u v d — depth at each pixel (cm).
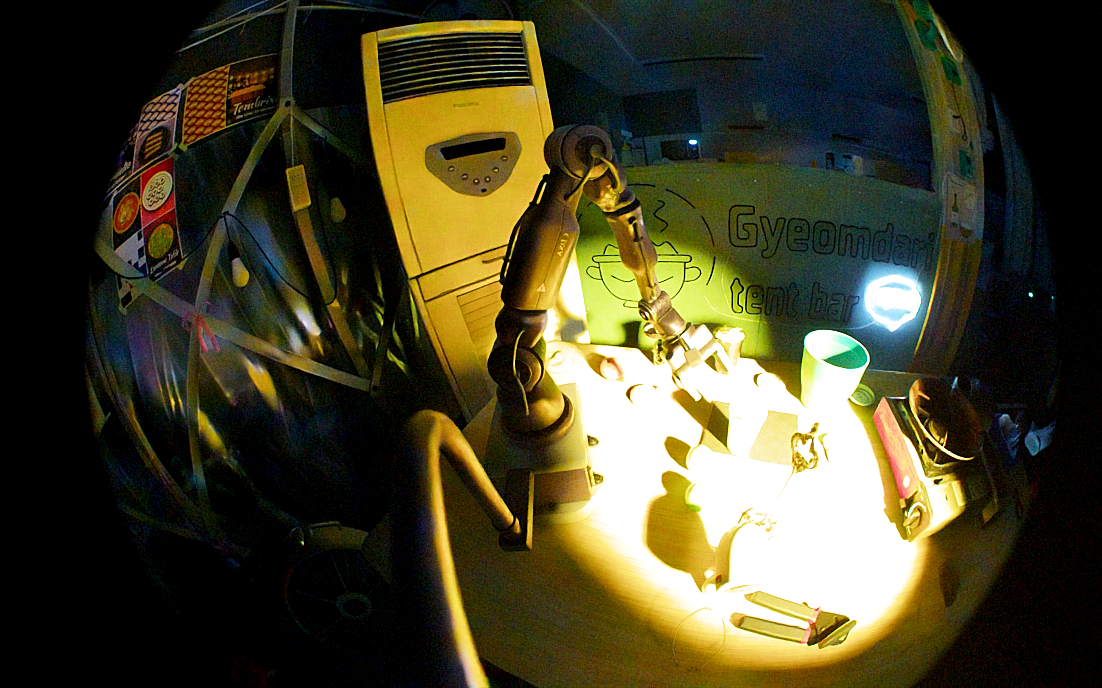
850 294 106.4
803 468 29.2
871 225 85.7
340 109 153.3
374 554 43.8
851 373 46.2
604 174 33.3
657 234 140.7
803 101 184.3
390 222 72.2
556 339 121.5
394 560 7.9
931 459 25.4
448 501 57.1
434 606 6.5
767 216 111.8
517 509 36.8
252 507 112.1
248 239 117.5
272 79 38.5
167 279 56.5
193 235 72.1
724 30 123.9
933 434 28.7
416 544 8.6
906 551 19.8
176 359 68.4
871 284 97.7
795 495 42.9
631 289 162.7
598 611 34.3
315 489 136.6
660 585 36.4
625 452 63.6
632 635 29.6
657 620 31.1
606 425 72.0
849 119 164.8
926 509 19.4
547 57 173.4
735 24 110.7
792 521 38.6
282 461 147.8
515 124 81.3
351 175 186.1
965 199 39.3
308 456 168.6
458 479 62.6
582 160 30.2
